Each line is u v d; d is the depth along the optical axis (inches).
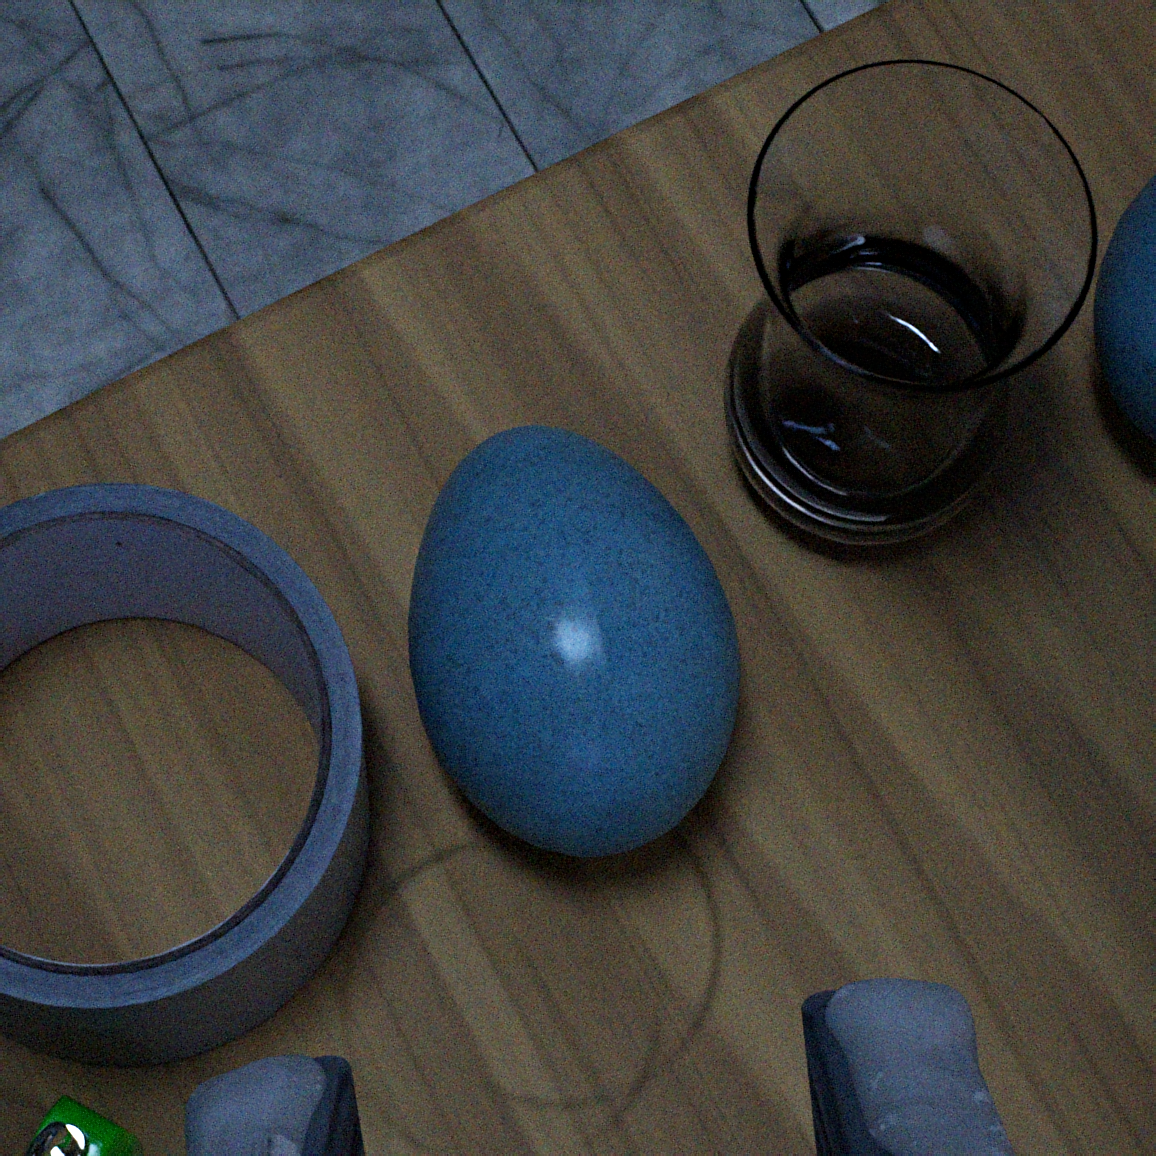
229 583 19.64
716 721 19.10
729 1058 20.04
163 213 57.20
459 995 20.10
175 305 56.51
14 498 21.24
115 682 20.78
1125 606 21.37
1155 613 21.36
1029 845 20.69
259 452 21.46
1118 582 21.43
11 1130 19.62
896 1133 7.76
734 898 20.44
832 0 59.68
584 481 19.30
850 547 21.42
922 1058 8.21
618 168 22.44
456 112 58.31
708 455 21.63
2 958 18.10
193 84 58.26
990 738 20.95
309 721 20.69
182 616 20.80
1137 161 22.70
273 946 18.44
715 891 20.46
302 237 57.16
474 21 59.08
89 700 20.72
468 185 57.74
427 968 20.16
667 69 58.90
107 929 20.14
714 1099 19.94
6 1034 19.73
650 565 18.94
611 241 22.21
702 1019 20.13
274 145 57.85
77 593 20.30
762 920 20.40
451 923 20.28
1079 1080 20.10
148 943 20.12
